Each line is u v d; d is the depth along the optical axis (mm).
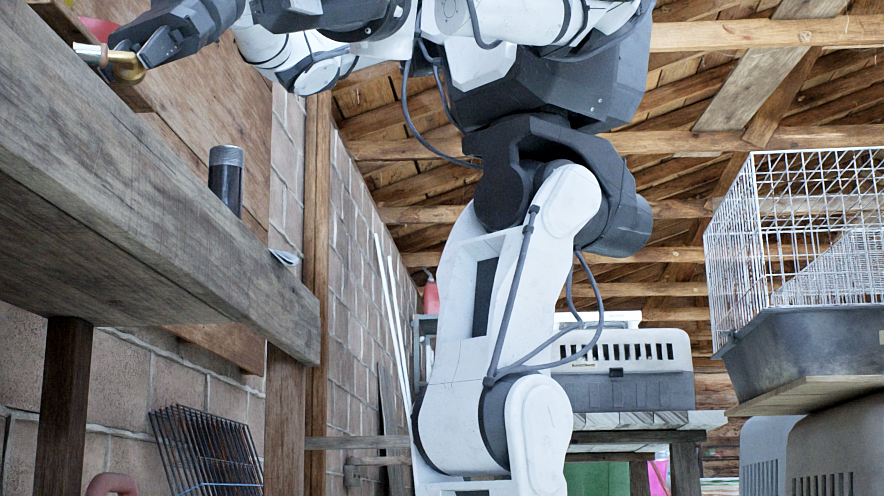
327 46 1592
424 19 1583
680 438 3330
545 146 1560
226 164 1297
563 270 1412
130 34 1175
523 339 1360
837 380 1605
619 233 1565
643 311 9898
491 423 1265
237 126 2855
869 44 4063
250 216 2960
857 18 4042
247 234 1220
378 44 1106
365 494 5285
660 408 3223
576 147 1506
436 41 1567
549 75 1450
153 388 2292
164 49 1138
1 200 996
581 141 1516
